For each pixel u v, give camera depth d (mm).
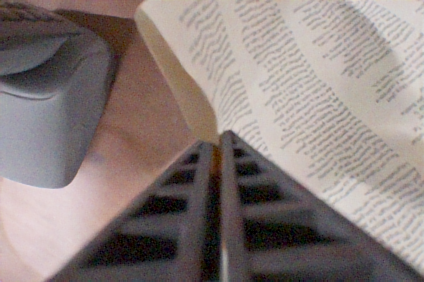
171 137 198
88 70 154
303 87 181
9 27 120
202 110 110
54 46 146
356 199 161
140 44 198
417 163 157
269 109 170
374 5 183
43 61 144
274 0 177
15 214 202
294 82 180
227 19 147
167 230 56
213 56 132
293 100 178
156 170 198
